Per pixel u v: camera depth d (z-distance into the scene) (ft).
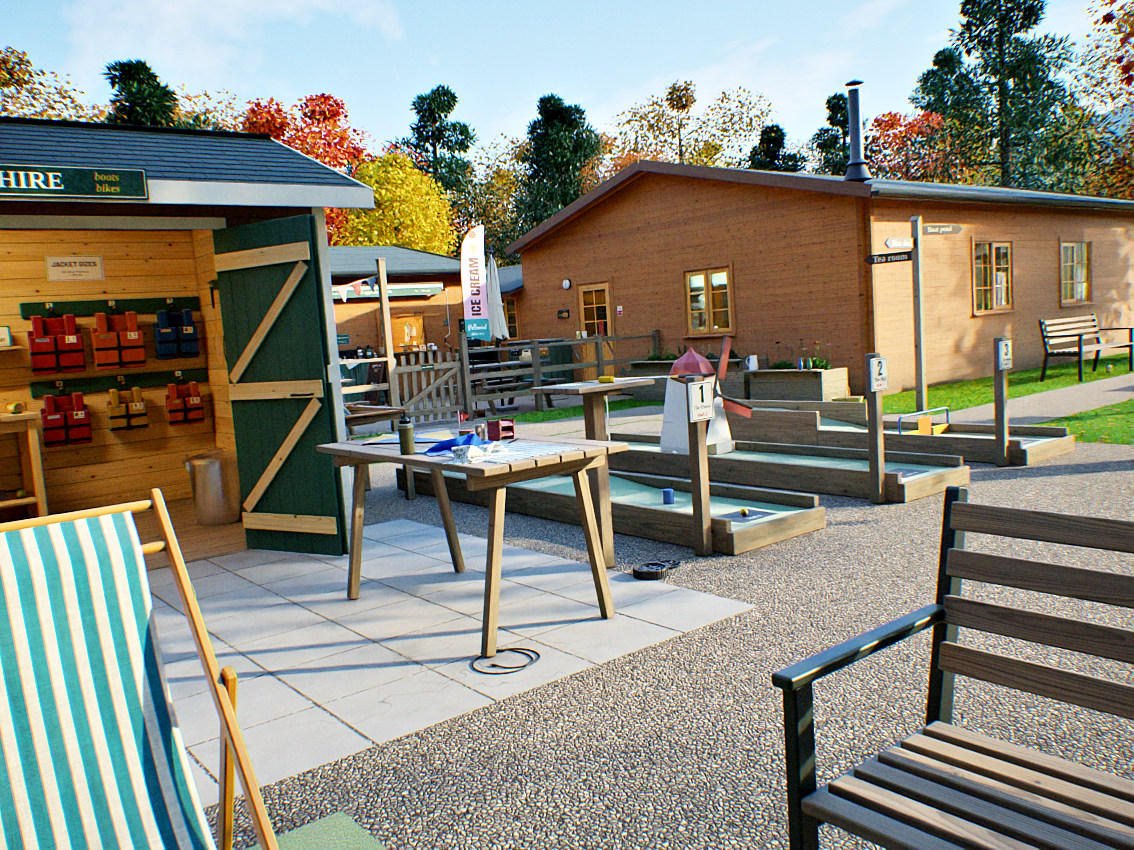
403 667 11.732
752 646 11.600
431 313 61.737
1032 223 49.702
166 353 25.639
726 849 7.232
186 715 10.672
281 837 7.830
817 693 10.042
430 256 67.938
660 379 46.695
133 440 25.591
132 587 5.941
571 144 120.618
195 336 26.051
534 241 58.395
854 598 13.207
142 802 5.463
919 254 34.128
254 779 5.453
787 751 5.259
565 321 57.496
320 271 17.256
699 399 15.746
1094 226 54.378
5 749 5.265
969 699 9.612
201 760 9.465
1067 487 19.595
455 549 16.062
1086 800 4.984
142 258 25.532
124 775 5.491
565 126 120.248
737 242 46.053
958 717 9.218
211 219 18.459
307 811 8.285
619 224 52.589
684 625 12.557
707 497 16.028
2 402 23.594
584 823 7.760
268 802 8.499
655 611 13.249
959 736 5.823
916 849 4.664
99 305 24.858
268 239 17.699
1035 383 41.936
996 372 22.296
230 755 5.959
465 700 10.530
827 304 42.380
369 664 11.928
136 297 25.481
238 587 16.250
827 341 42.628
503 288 61.794
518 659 11.728
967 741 5.752
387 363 41.126
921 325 34.408
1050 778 5.238
